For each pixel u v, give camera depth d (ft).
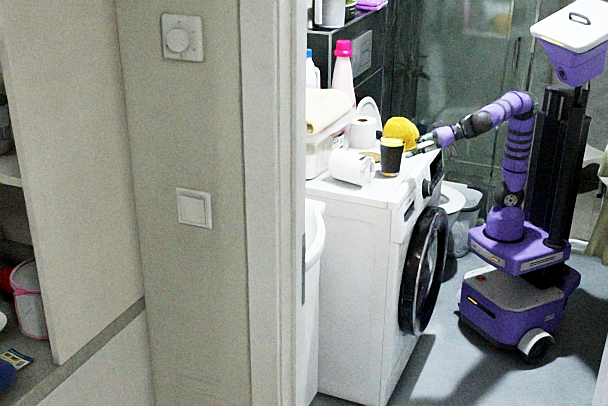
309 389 8.352
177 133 4.823
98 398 5.201
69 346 4.785
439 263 9.362
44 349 4.899
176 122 4.791
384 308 8.098
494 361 9.669
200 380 5.678
